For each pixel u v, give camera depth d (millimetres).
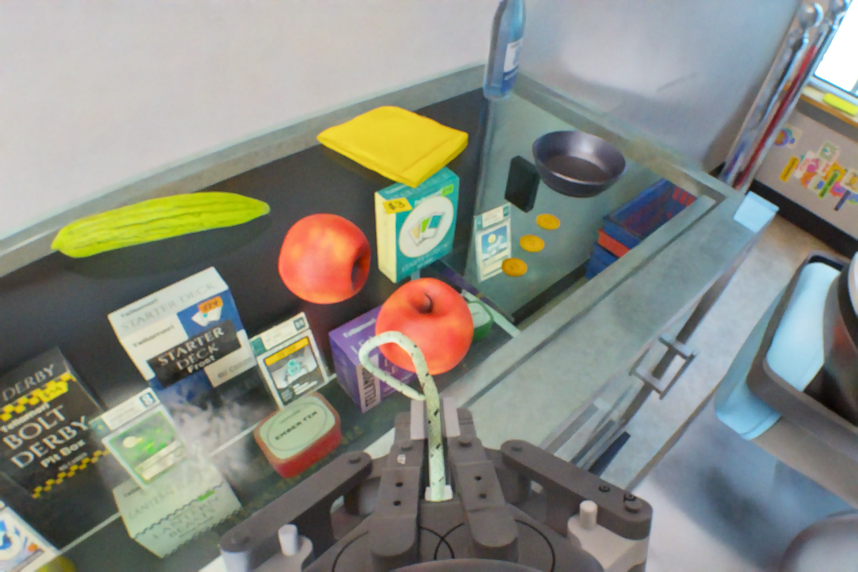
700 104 1642
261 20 512
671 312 473
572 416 395
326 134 577
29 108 400
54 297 505
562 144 606
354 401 965
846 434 180
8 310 472
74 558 724
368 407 962
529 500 182
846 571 259
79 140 451
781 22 1746
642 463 1391
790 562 302
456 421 203
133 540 759
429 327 346
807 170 2099
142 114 483
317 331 888
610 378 417
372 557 122
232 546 132
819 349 190
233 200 458
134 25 426
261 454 887
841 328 178
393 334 255
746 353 242
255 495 838
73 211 478
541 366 416
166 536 715
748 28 1539
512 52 647
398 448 182
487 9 731
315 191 691
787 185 2198
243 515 813
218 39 492
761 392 198
